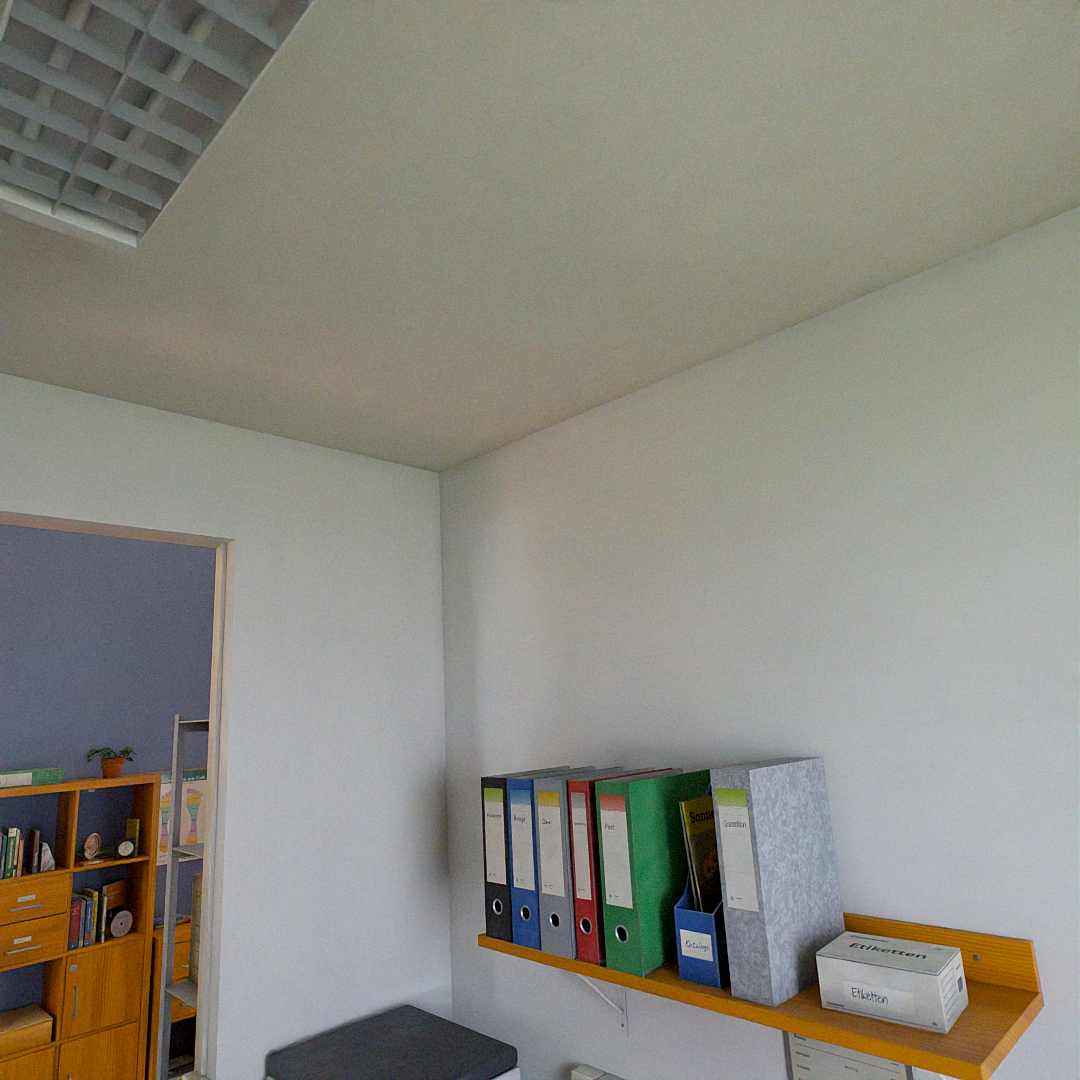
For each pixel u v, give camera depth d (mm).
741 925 1182
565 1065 1767
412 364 1654
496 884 1566
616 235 1238
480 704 2132
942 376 1347
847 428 1461
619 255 1294
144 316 1405
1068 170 1139
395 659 2155
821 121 1015
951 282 1355
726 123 1010
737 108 985
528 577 2053
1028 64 940
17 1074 3344
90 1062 3537
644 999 1635
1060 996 1124
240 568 1882
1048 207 1225
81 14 701
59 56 744
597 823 1391
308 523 2041
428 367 1672
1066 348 1216
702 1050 1524
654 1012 1613
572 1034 1763
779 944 1168
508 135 1011
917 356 1383
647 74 925
